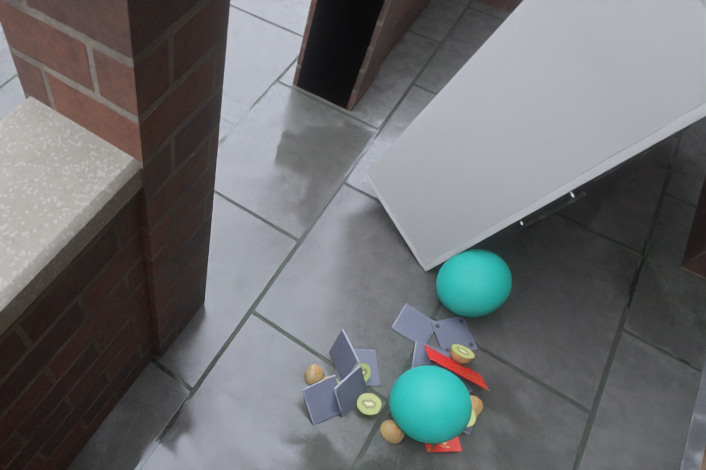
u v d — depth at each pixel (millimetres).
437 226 1259
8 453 829
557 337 1268
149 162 677
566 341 1262
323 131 1643
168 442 1166
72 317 766
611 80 797
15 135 693
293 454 1145
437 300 1328
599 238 1410
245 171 1567
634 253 1383
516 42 900
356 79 1587
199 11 588
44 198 637
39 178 654
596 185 1503
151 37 536
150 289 974
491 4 1940
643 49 745
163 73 592
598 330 1274
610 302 1312
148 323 1094
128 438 1173
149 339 1162
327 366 1247
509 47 915
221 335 1295
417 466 1125
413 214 1315
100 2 498
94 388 1018
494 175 1055
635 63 760
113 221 716
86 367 922
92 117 662
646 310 1298
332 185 1530
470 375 1187
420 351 1245
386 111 1680
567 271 1361
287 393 1216
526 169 987
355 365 1143
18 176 656
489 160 1050
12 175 657
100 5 501
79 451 1157
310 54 1630
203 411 1200
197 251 1061
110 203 655
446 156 1143
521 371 1227
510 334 1275
